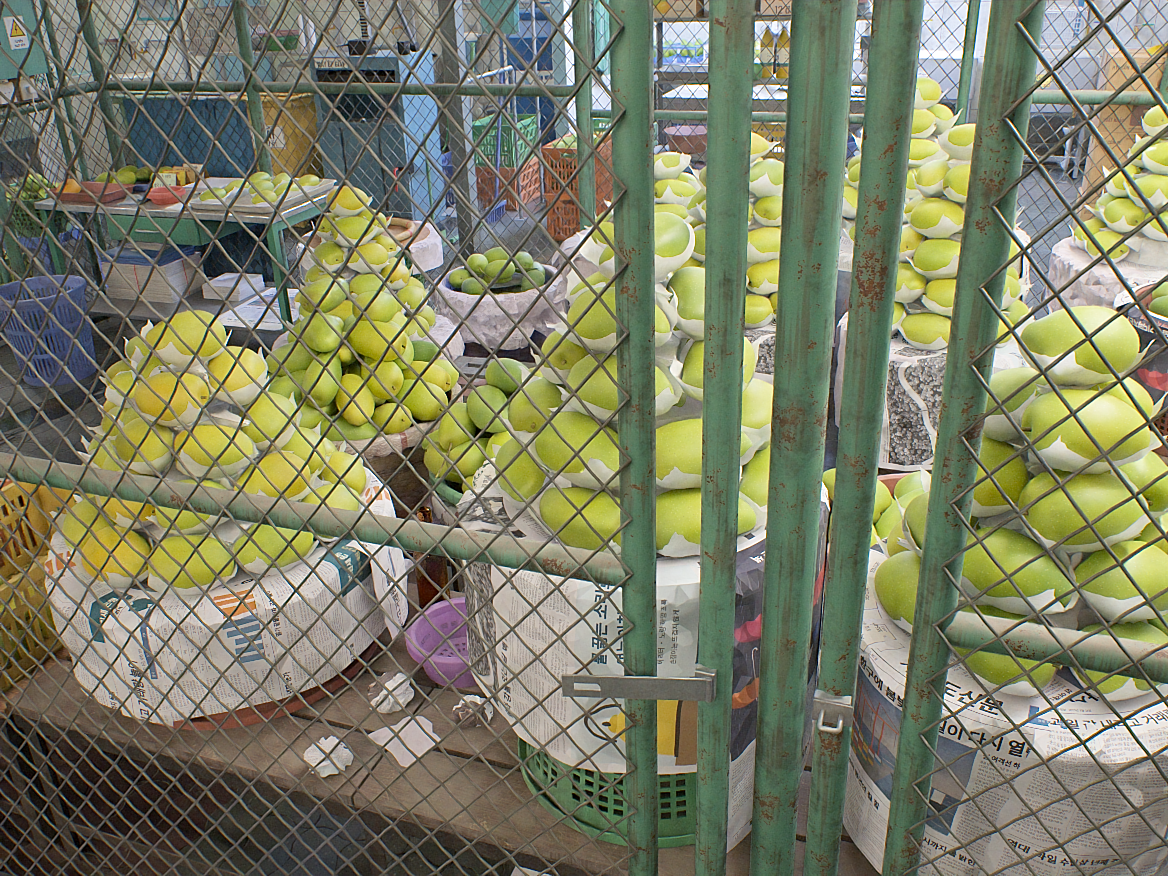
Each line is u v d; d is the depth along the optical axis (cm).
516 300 414.3
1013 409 134.5
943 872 143.5
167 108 509.6
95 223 543.7
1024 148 85.5
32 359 460.6
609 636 141.9
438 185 711.6
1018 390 94.4
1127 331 129.2
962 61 381.8
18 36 451.2
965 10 800.4
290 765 186.0
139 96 710.5
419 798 177.8
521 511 120.0
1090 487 128.7
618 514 142.7
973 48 378.7
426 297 112.2
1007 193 87.8
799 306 104.4
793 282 103.8
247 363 192.6
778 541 117.1
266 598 182.0
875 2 86.3
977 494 135.7
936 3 805.2
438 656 198.6
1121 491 128.7
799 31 94.2
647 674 125.2
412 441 253.3
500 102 674.1
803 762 171.0
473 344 431.0
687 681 120.0
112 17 891.2
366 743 190.5
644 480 113.5
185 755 190.6
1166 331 265.5
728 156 95.0
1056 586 129.1
